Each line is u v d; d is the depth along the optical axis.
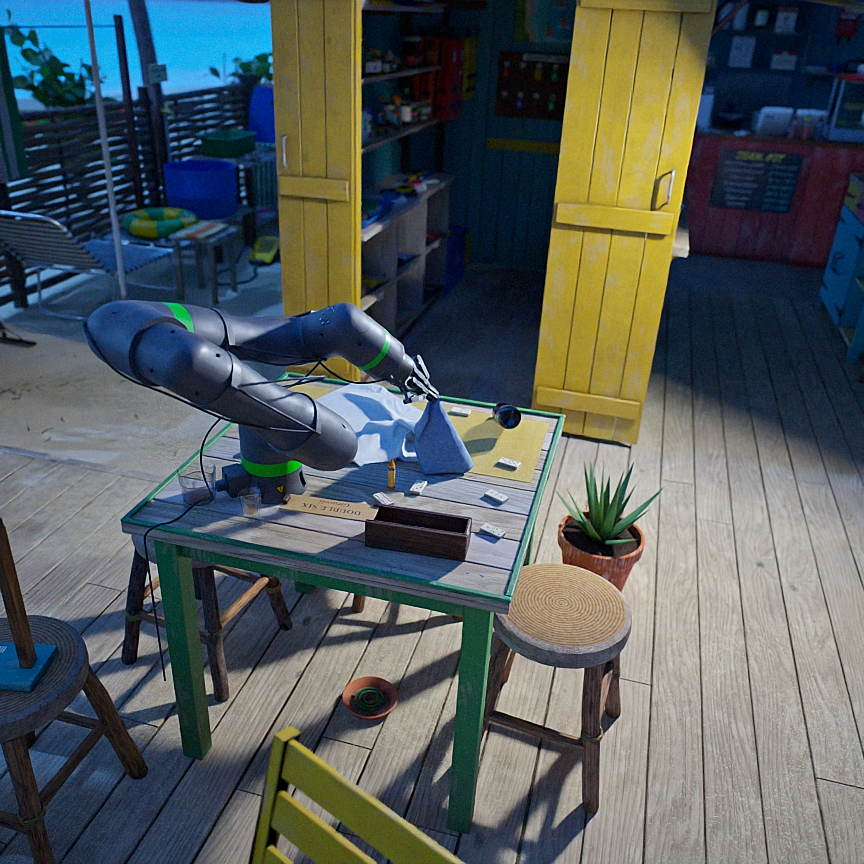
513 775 2.073
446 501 1.841
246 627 2.521
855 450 3.748
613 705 2.226
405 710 2.250
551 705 2.287
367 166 4.577
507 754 2.131
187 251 6.232
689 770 2.109
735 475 3.495
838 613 2.700
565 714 2.260
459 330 4.939
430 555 1.650
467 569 1.621
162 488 1.832
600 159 3.168
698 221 6.656
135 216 5.432
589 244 3.322
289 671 2.362
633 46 2.966
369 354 1.707
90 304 5.090
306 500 1.714
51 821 1.904
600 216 3.243
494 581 1.590
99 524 2.978
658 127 3.058
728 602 2.727
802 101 7.919
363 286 4.021
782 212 6.449
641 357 3.464
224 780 2.023
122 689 2.275
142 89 5.775
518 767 2.095
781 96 7.947
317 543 1.678
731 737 2.212
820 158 6.220
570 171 3.221
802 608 2.714
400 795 2.006
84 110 5.234
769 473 3.522
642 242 3.257
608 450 3.649
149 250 5.142
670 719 2.260
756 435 3.843
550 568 2.096
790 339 5.041
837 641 2.578
